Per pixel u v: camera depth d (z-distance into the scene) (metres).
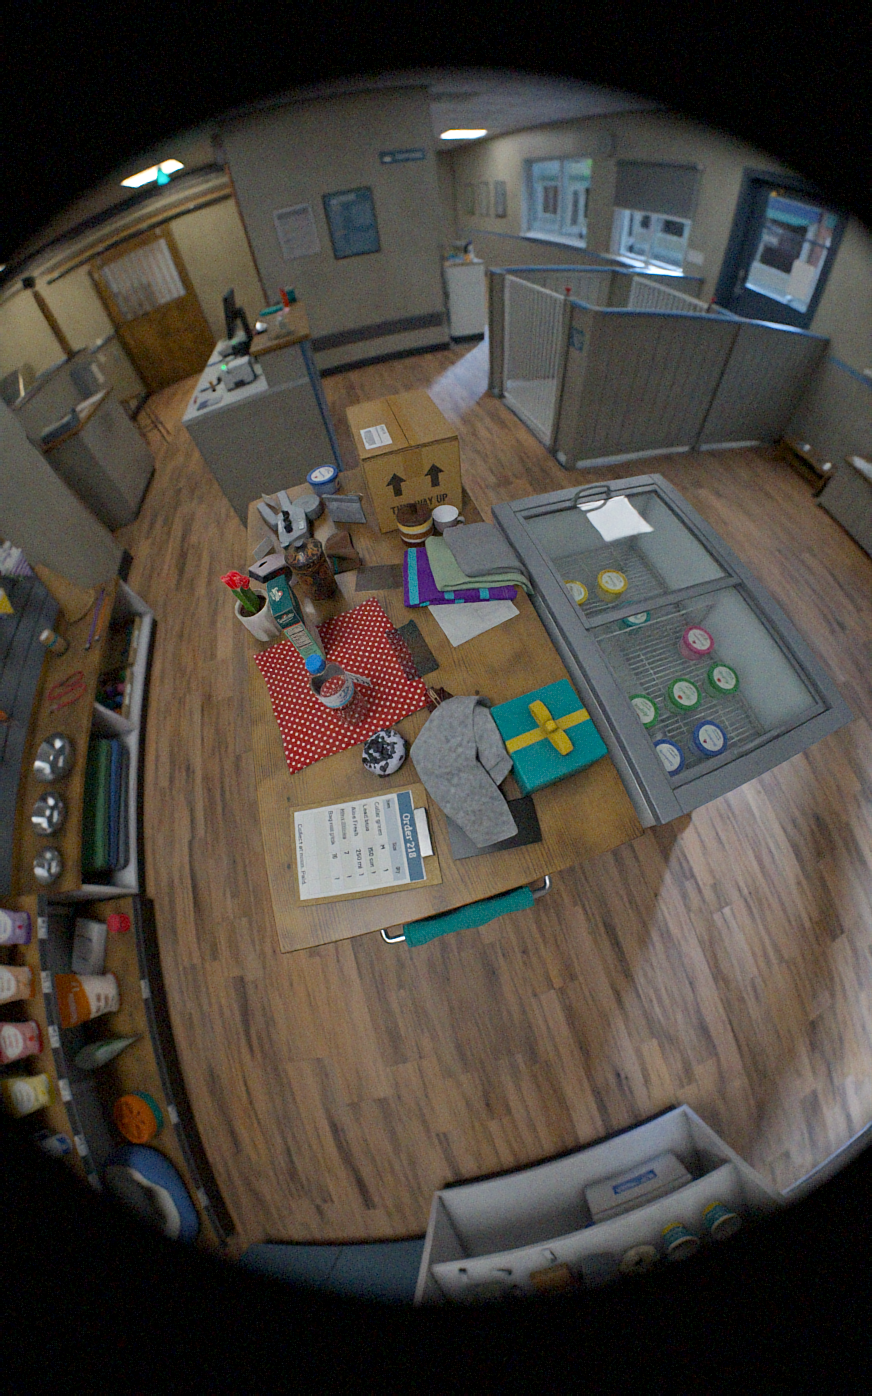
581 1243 0.480
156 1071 0.916
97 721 1.483
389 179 2.057
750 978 1.091
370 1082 1.046
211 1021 1.140
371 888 0.573
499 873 0.577
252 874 1.412
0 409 1.175
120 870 1.317
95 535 2.025
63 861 1.048
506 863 0.583
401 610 0.826
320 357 3.386
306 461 1.929
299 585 0.885
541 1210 0.718
